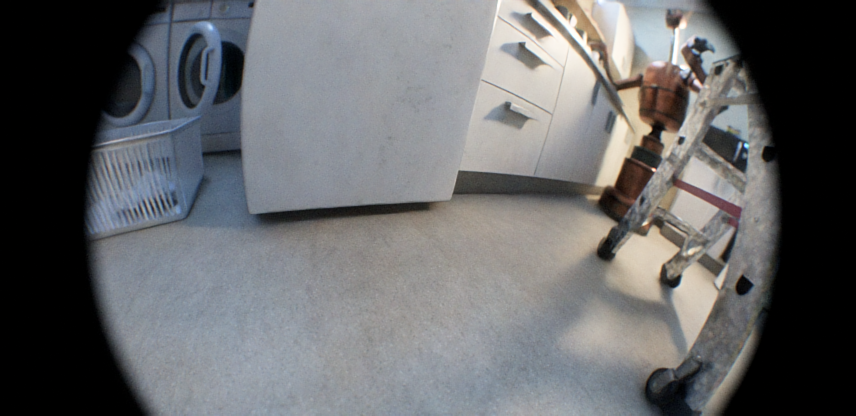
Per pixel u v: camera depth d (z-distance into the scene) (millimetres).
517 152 883
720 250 850
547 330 378
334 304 343
